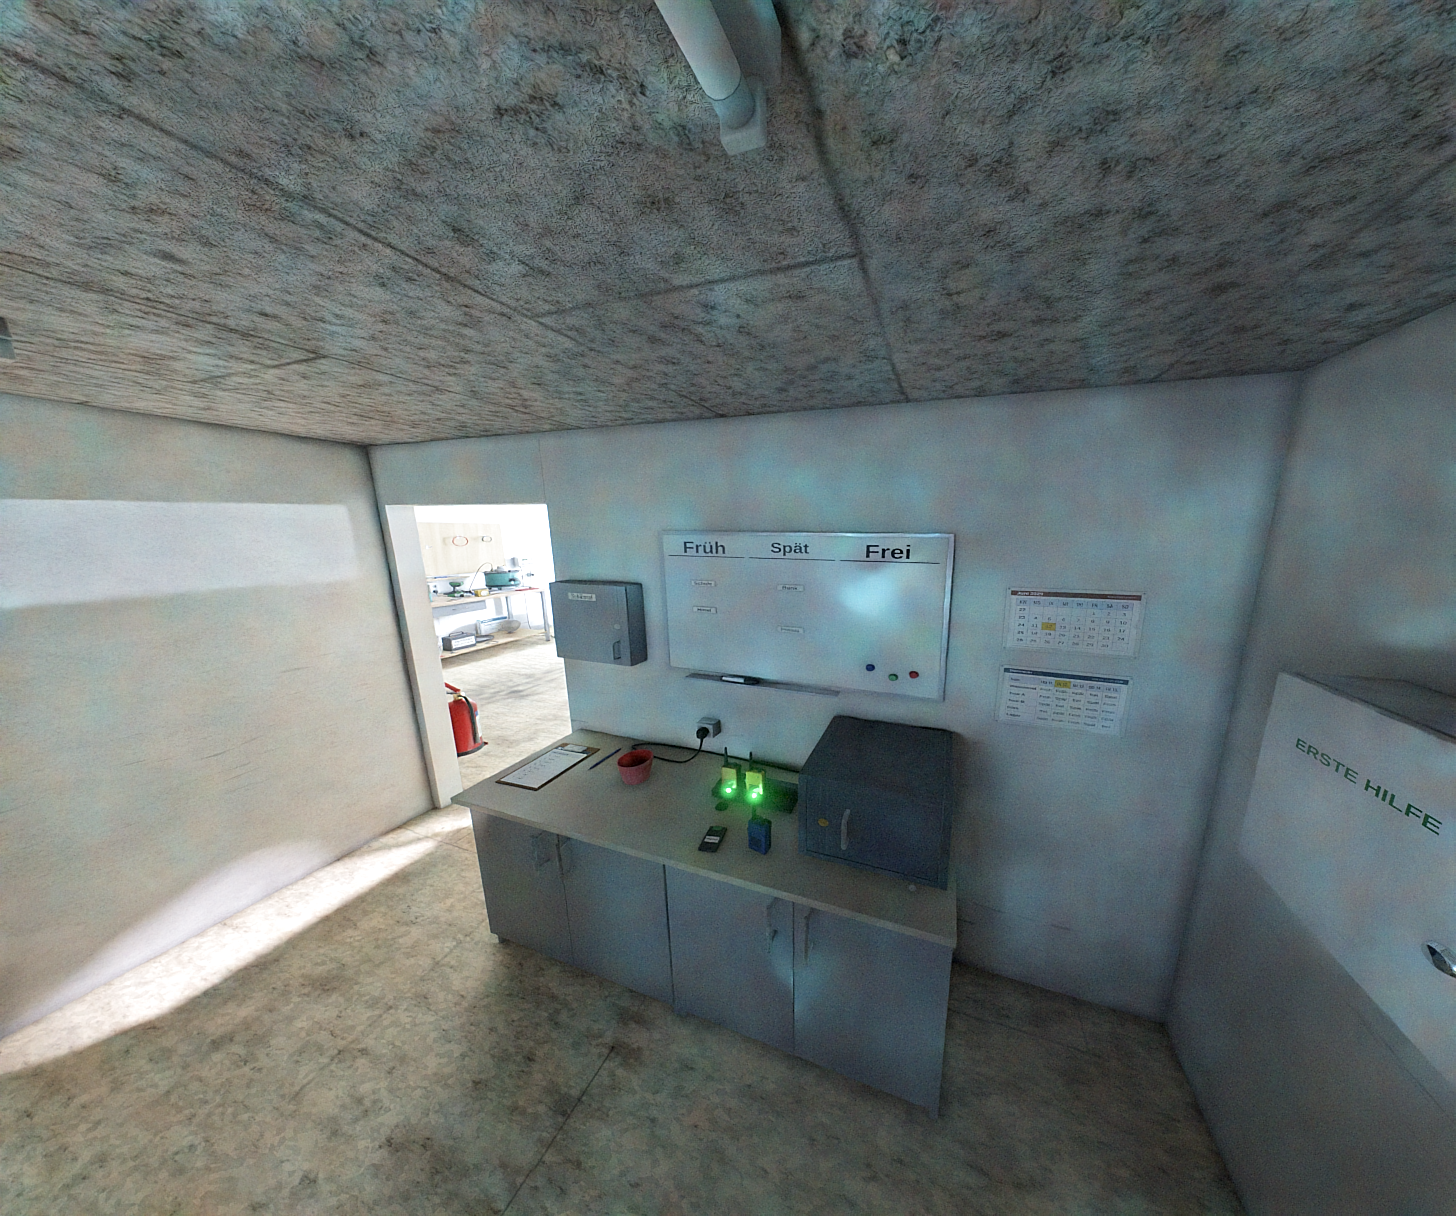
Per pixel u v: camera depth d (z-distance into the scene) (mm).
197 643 1353
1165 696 1015
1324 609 755
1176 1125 961
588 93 317
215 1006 1183
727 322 665
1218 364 814
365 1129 944
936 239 472
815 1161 901
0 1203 837
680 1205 841
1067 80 305
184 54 293
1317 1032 714
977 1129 952
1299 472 830
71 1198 844
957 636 1138
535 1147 918
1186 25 271
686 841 1045
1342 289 562
